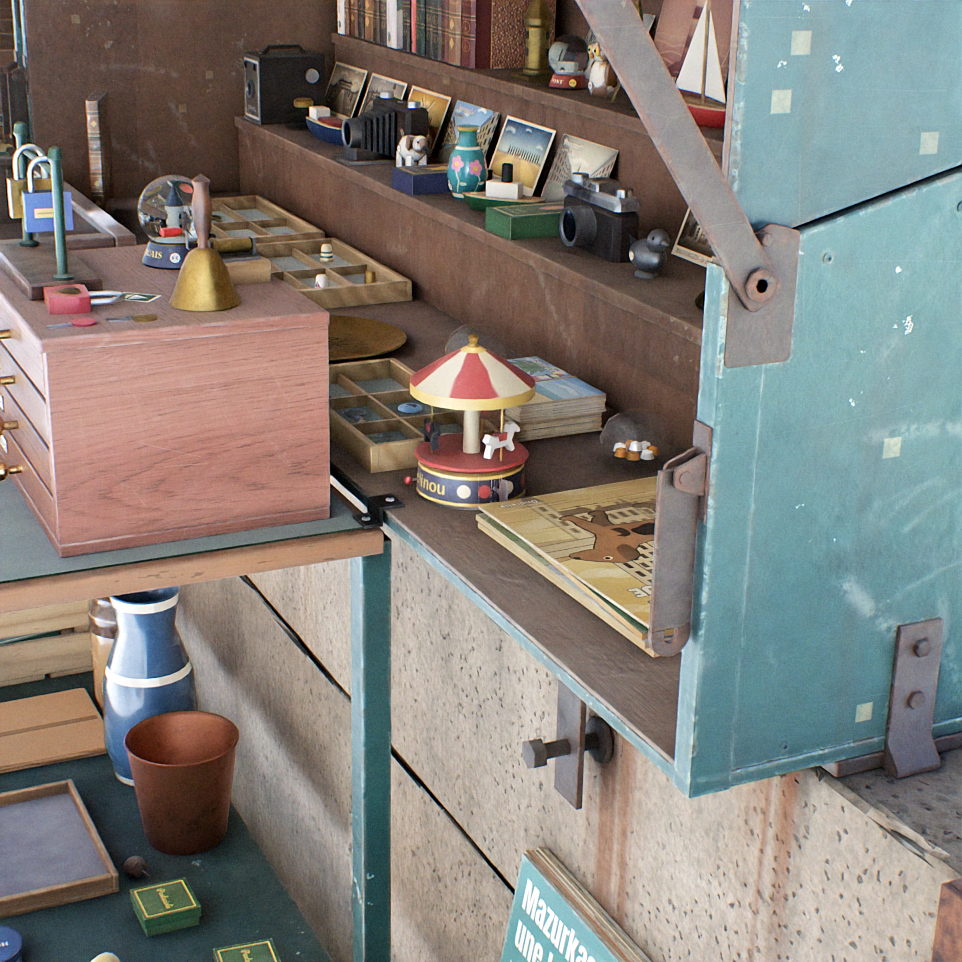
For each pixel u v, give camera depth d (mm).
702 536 1037
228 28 2807
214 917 1964
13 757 2275
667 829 1362
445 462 1525
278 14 2835
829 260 1005
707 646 1061
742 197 973
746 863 1259
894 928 1104
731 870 1280
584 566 1352
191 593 2645
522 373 1530
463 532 1472
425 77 2545
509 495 1534
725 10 2062
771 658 1089
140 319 1422
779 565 1067
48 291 1455
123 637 2175
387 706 1615
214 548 1467
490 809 1683
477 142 2176
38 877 2018
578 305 1843
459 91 2444
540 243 1958
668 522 1028
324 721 2125
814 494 1060
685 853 1340
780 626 1083
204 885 2024
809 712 1118
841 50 970
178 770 2023
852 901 1142
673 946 1378
